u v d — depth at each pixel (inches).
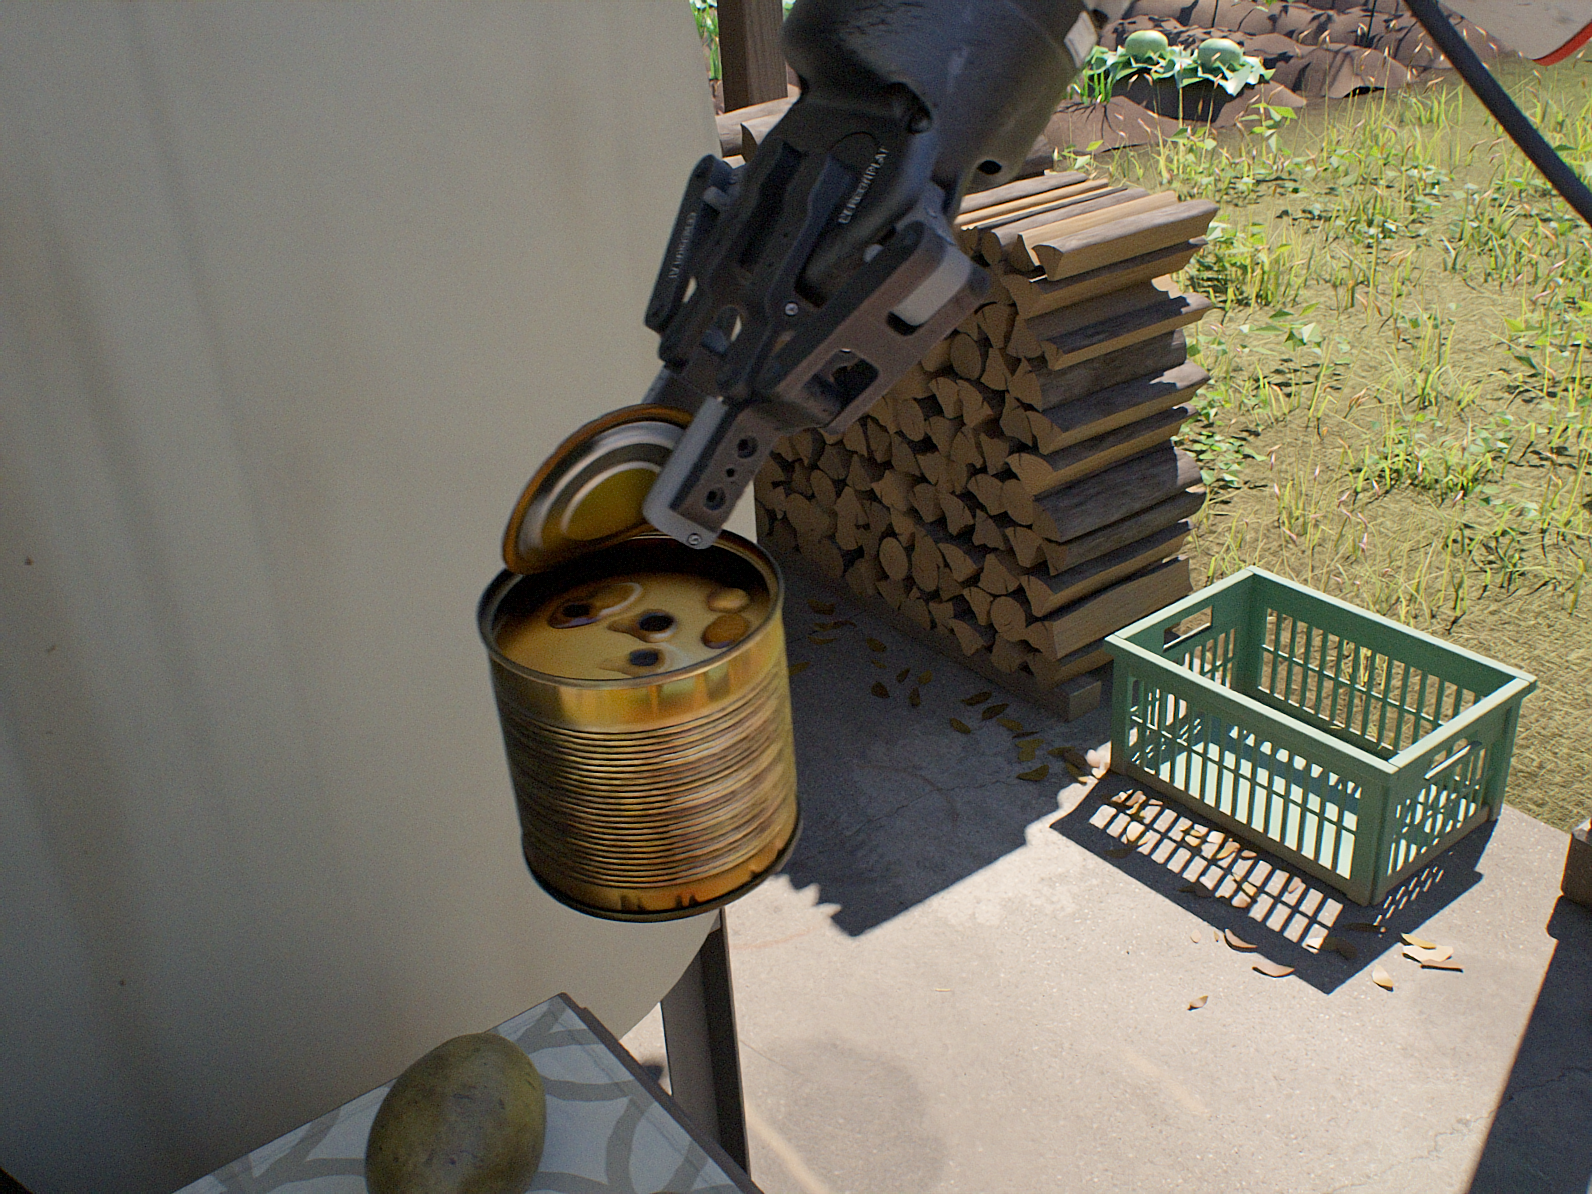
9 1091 30.03
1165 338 93.08
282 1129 34.13
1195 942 78.83
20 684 27.37
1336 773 79.09
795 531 114.89
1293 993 75.27
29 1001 29.59
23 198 24.77
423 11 27.59
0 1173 34.74
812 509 110.64
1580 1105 68.23
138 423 26.92
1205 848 85.41
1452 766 80.99
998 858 85.68
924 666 104.05
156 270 26.28
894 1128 69.31
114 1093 31.34
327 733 31.11
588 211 30.89
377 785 32.28
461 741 33.16
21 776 27.96
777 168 17.00
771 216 17.21
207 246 26.64
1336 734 93.57
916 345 15.62
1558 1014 73.06
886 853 86.64
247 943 31.84
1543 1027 72.39
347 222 27.95
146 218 25.93
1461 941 77.77
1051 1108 69.82
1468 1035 72.22
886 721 98.42
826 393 15.98
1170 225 87.36
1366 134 246.68
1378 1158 66.35
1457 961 76.54
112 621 27.87
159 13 25.08
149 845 29.81
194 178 26.18
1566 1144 66.43
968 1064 72.44
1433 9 16.40
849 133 16.69
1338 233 196.42
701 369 17.70
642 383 33.06
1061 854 85.67
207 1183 27.88
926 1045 73.65
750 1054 73.80
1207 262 171.95
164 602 28.28
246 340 27.53
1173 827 87.21
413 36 27.62
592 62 29.91
